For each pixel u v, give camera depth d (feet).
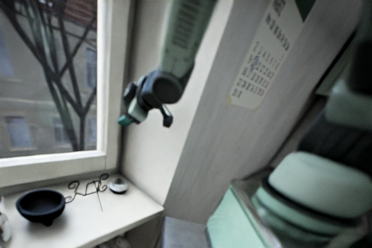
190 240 1.797
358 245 0.869
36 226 1.506
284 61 1.875
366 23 0.458
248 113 2.083
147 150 2.005
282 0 1.277
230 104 1.694
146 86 1.177
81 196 1.977
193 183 2.296
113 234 1.659
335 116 0.698
